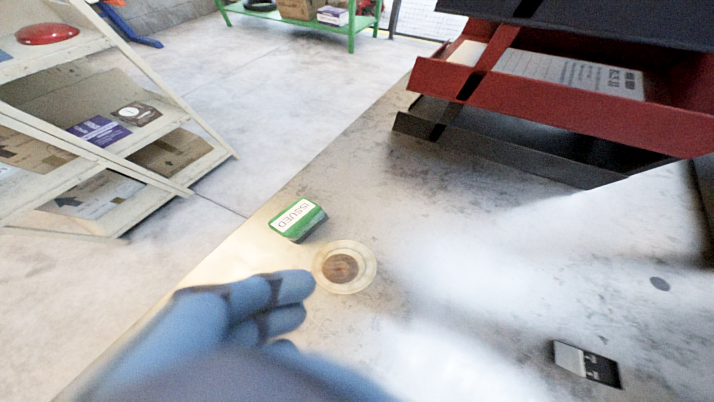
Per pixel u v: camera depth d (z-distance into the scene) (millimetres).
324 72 2192
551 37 347
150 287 1056
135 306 1009
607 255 266
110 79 955
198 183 1410
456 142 350
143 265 1115
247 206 1311
